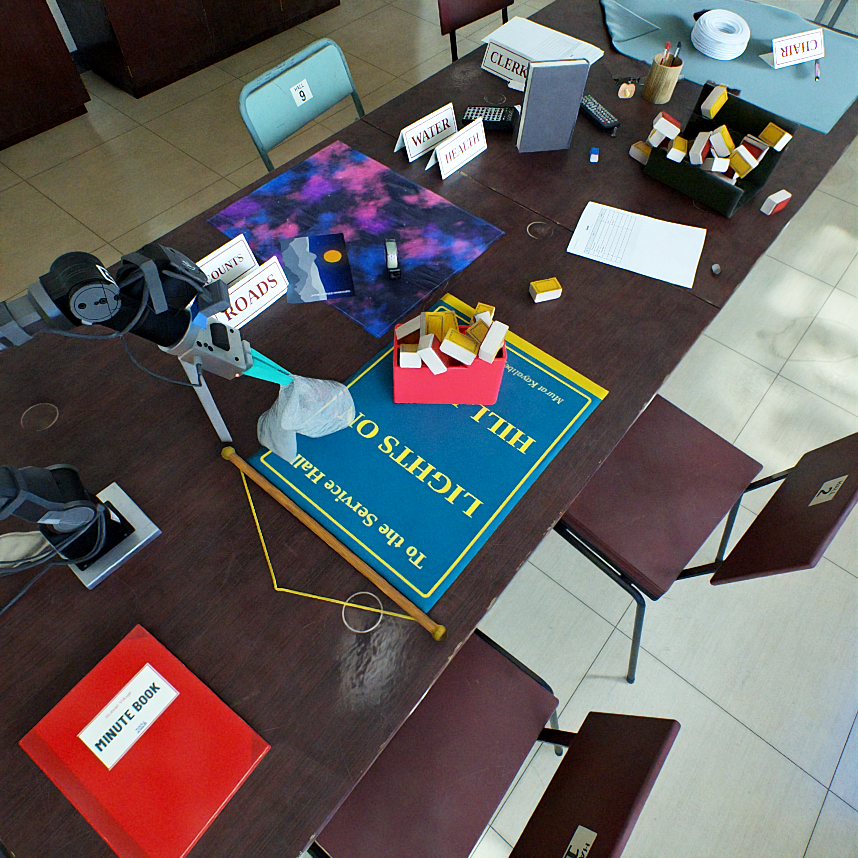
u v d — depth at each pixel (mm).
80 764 787
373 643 901
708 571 1175
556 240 1417
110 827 752
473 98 1739
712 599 1725
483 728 1083
